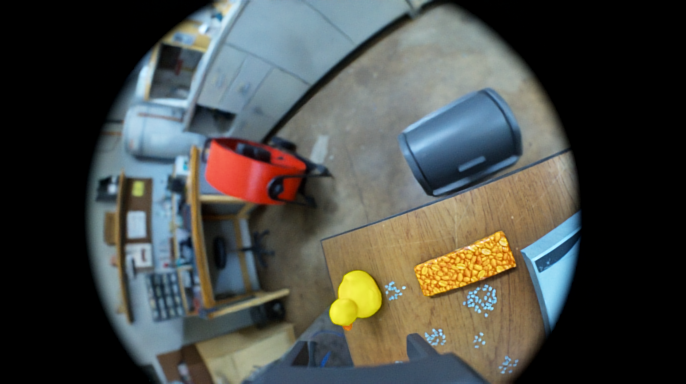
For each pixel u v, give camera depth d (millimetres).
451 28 658
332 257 333
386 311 262
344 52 1038
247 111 1364
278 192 976
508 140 327
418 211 233
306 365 118
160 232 1473
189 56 918
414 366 64
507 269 158
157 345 1072
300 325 1599
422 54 814
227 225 2076
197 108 1425
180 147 1494
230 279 1896
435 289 203
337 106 1256
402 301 246
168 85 1039
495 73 576
